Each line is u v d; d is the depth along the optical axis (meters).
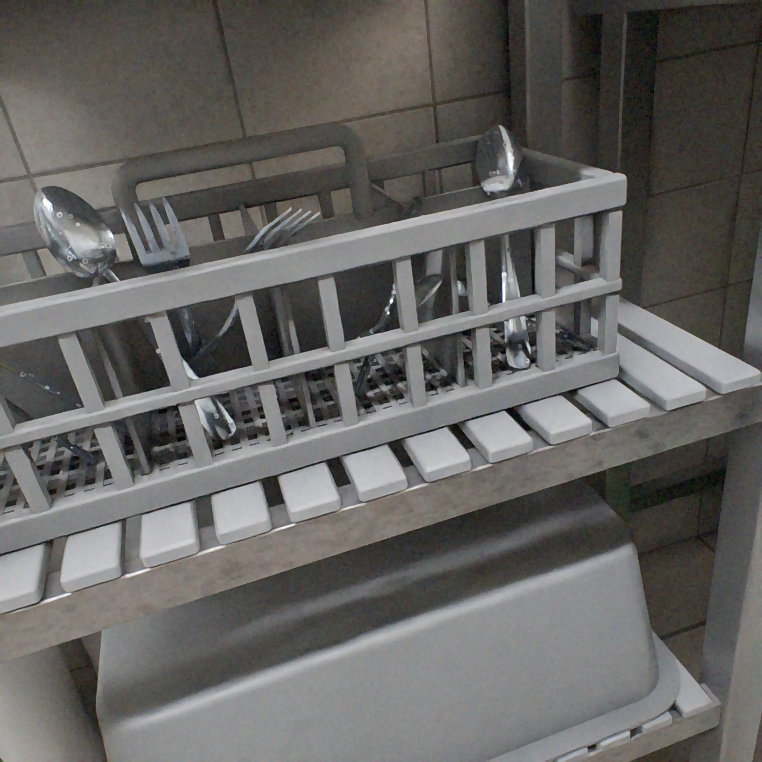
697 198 0.859
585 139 0.779
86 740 0.795
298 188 0.546
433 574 0.572
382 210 0.476
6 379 0.450
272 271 0.365
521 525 0.610
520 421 0.755
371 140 0.708
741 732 0.646
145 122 0.639
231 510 0.400
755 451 0.502
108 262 0.413
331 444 0.424
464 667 0.552
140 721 0.488
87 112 0.622
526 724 0.593
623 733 0.604
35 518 0.386
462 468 0.417
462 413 0.444
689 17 0.755
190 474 0.404
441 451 0.424
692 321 0.944
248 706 0.505
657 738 0.623
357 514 0.410
